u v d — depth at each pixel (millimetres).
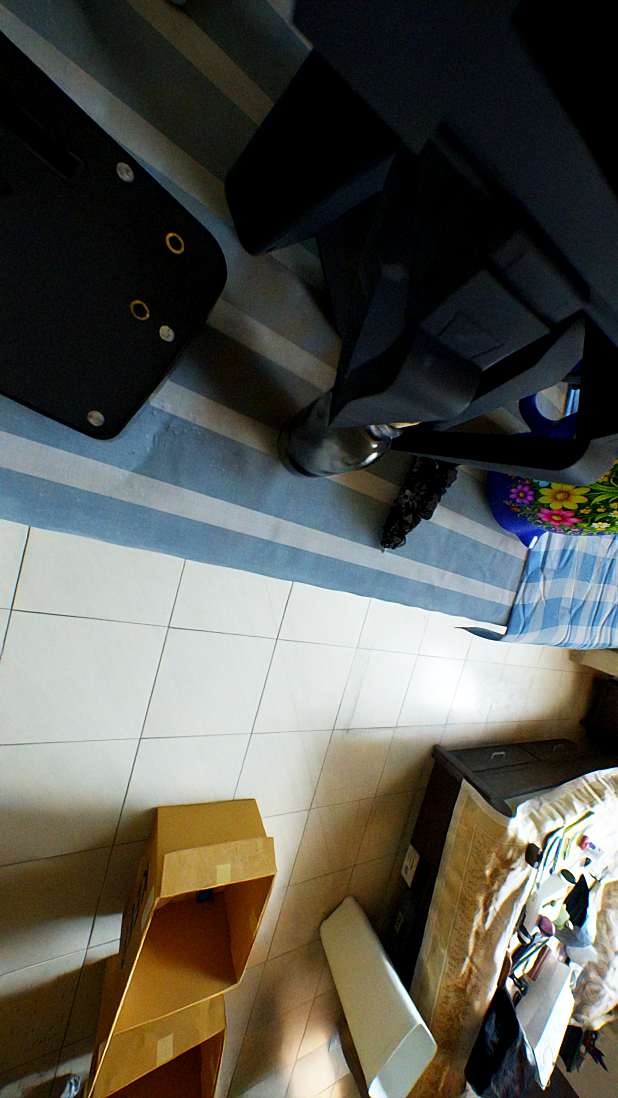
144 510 168
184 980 1019
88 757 994
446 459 129
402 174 63
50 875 1004
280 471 198
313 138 101
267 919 1454
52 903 1021
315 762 1418
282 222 132
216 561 192
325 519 218
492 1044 1413
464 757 1793
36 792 946
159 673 1046
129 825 1089
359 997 1351
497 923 1404
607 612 446
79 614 916
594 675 2618
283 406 192
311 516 213
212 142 154
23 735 906
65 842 1007
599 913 2117
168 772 1119
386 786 1668
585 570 396
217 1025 1026
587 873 1884
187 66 145
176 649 1057
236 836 1113
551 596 370
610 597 442
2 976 992
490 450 109
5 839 931
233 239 165
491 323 51
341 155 98
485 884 1396
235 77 153
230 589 1105
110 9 131
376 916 1830
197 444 174
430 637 1621
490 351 57
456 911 1446
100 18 130
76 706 954
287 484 201
